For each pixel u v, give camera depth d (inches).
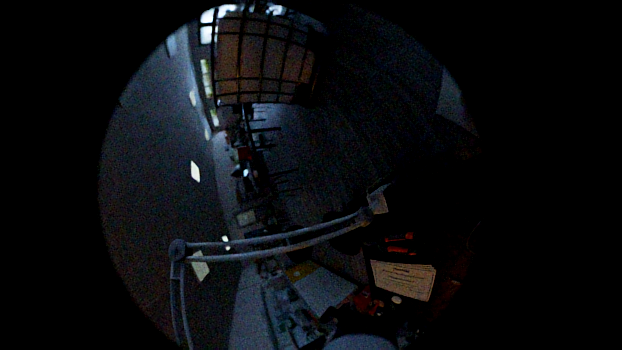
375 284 9.97
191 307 24.52
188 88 73.21
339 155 44.65
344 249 30.38
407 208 6.53
